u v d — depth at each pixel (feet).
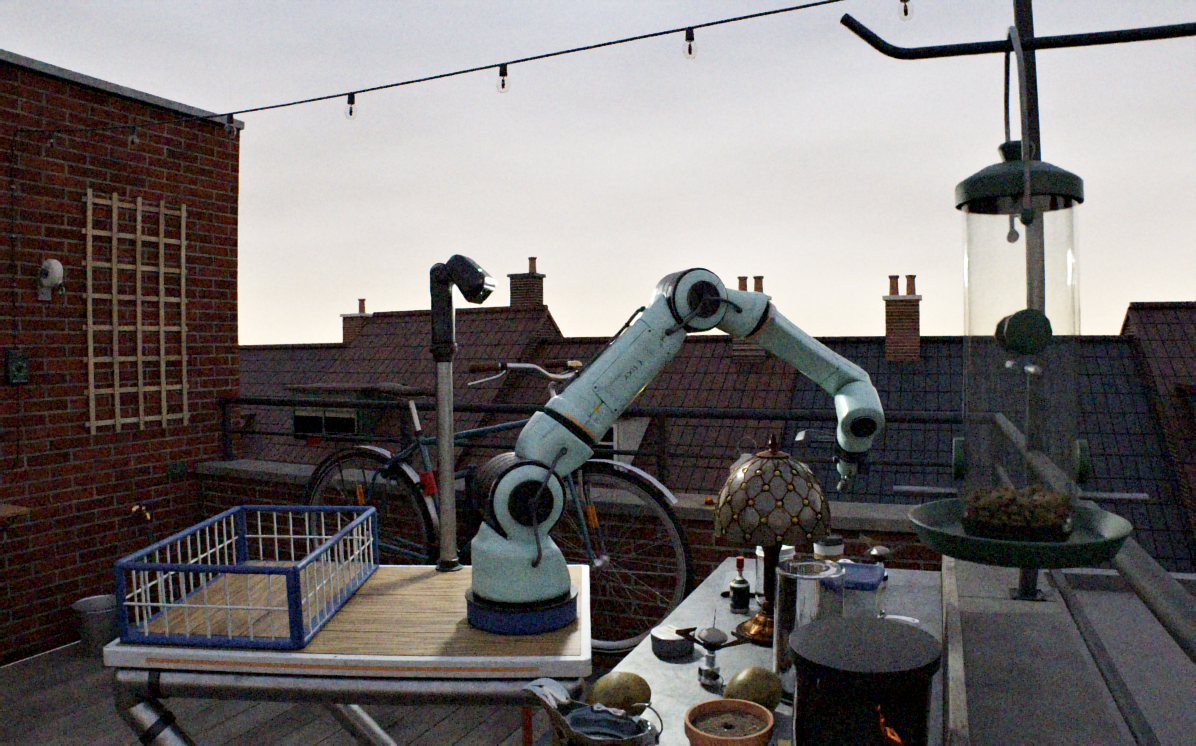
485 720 9.183
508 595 3.607
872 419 4.274
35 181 10.513
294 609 3.312
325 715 9.162
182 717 8.870
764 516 4.019
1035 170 1.285
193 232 13.234
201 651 3.259
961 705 2.712
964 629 5.109
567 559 10.452
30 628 10.448
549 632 3.632
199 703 9.282
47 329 10.757
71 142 11.001
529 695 3.293
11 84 10.131
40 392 10.665
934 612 4.578
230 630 3.322
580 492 8.965
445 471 4.651
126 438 12.033
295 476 12.277
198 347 13.406
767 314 4.226
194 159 13.177
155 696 3.243
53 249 10.812
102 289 11.598
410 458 12.129
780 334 4.292
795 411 9.713
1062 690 4.043
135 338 12.187
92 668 10.156
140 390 12.214
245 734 8.548
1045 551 1.225
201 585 4.092
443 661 3.277
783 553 4.669
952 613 3.721
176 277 12.928
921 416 9.087
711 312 4.032
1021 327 1.298
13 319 10.279
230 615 3.628
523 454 3.763
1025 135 1.257
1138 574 2.508
